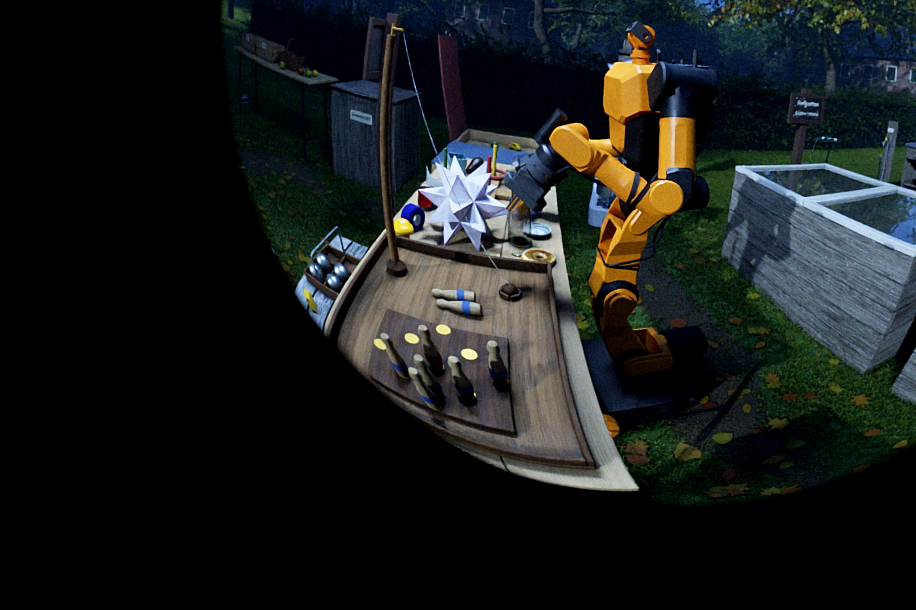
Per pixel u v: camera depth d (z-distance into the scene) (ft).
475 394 0.988
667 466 1.846
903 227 4.782
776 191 6.995
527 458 0.595
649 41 3.523
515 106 18.416
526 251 2.955
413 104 8.908
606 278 3.217
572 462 0.677
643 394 2.919
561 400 1.247
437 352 1.098
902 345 3.856
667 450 2.187
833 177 8.256
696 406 3.157
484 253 2.817
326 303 1.352
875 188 7.061
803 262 5.734
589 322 4.933
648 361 3.179
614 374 3.234
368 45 4.277
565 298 2.480
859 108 27.569
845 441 1.975
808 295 5.339
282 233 2.447
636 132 3.270
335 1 107.289
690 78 2.949
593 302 3.418
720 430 2.637
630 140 3.297
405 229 2.362
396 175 7.386
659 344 3.487
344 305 1.005
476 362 1.283
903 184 11.934
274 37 11.999
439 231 2.896
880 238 4.392
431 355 1.047
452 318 1.661
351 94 6.916
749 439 2.412
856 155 23.790
